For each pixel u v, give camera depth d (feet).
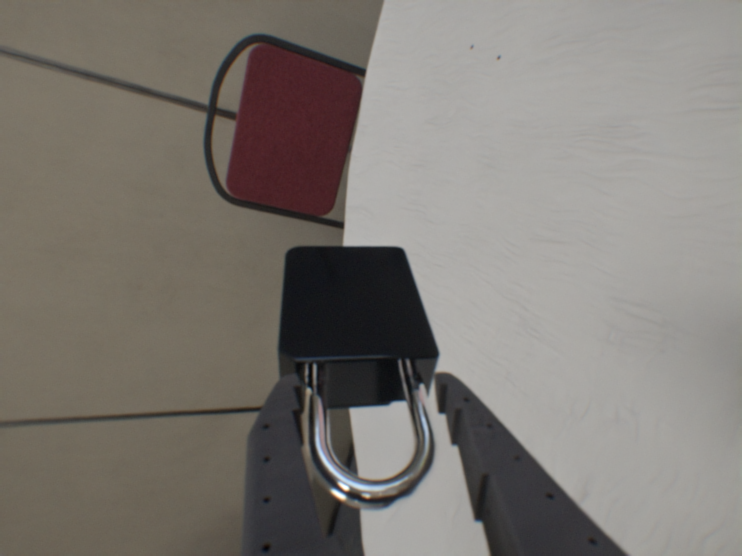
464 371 1.283
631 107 0.922
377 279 0.522
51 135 3.758
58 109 3.727
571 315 0.989
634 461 0.830
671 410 0.784
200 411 5.188
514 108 1.231
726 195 0.749
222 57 4.179
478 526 1.161
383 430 1.581
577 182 1.018
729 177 0.748
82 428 4.618
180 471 5.307
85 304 4.275
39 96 3.643
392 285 0.514
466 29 1.481
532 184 1.139
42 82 3.625
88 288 4.245
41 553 4.818
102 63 3.771
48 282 4.075
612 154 0.947
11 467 4.410
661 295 0.823
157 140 4.137
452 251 1.402
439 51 1.614
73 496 4.792
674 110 0.843
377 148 1.940
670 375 0.793
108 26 3.714
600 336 0.921
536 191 1.124
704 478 0.728
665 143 0.851
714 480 0.715
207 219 4.565
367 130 1.990
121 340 4.532
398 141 1.809
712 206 0.766
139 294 4.478
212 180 3.508
